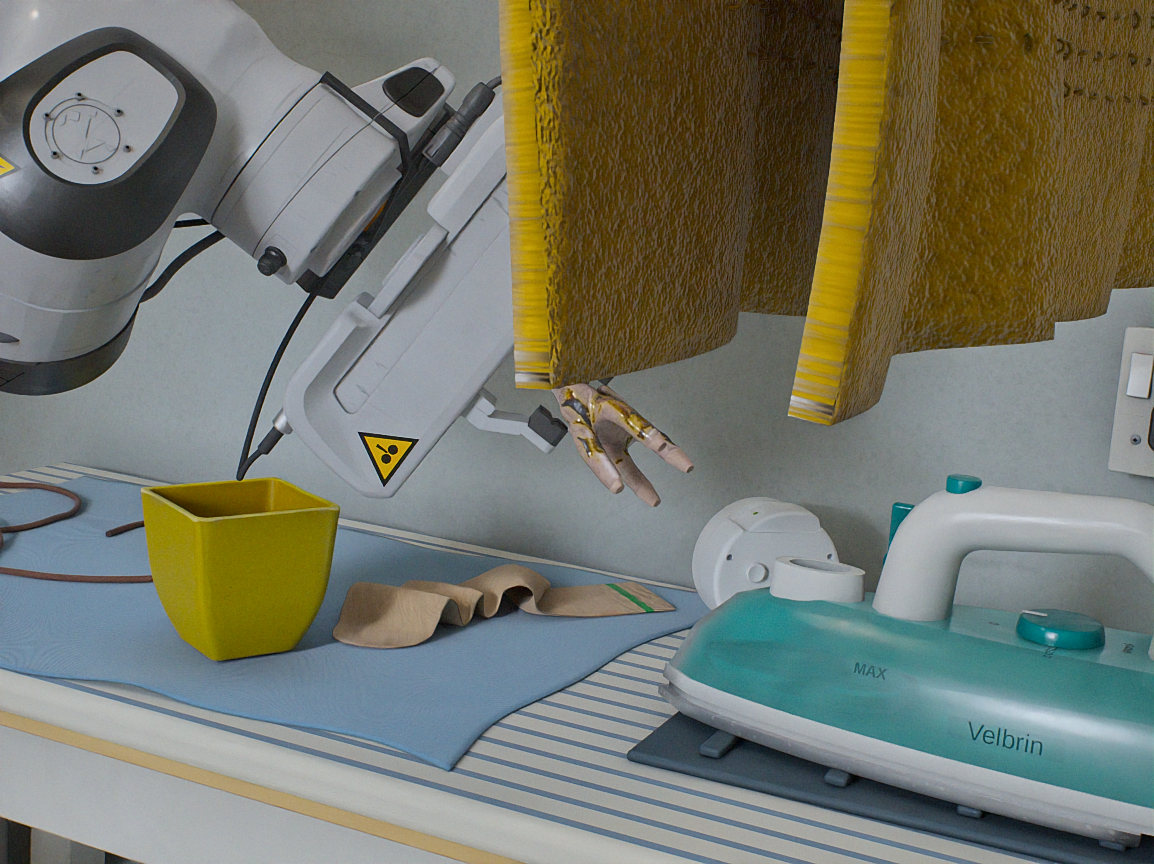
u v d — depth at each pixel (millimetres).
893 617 822
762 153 243
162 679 904
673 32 191
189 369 1371
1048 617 810
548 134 176
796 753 830
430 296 789
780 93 243
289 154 748
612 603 1098
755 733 845
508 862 770
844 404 162
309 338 1312
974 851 762
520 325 179
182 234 1355
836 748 822
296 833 859
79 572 1093
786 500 1151
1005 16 205
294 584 938
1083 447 1055
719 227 204
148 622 1002
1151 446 980
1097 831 756
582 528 1226
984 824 778
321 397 794
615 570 1218
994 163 207
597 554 1223
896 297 169
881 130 155
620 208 187
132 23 735
